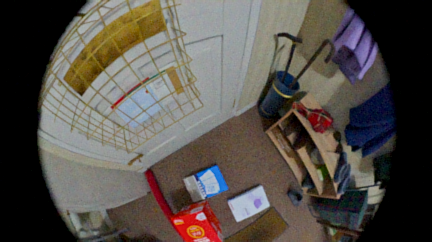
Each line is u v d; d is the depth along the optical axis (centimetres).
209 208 65.1
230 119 97.6
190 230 42.4
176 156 85.6
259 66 51.0
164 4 9.6
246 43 32.7
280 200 67.5
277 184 73.7
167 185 75.8
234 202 66.5
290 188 70.8
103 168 35.9
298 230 48.7
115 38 9.1
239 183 76.5
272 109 81.5
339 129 39.9
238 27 24.5
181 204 69.7
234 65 41.7
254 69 51.4
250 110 100.9
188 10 13.9
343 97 29.7
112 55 11.7
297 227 51.0
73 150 13.2
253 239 53.0
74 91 7.4
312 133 43.1
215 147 88.3
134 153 50.7
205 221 45.5
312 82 48.9
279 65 61.2
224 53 33.1
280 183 73.8
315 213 52.9
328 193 37.0
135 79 22.3
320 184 47.5
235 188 75.0
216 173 75.5
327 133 42.5
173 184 76.4
